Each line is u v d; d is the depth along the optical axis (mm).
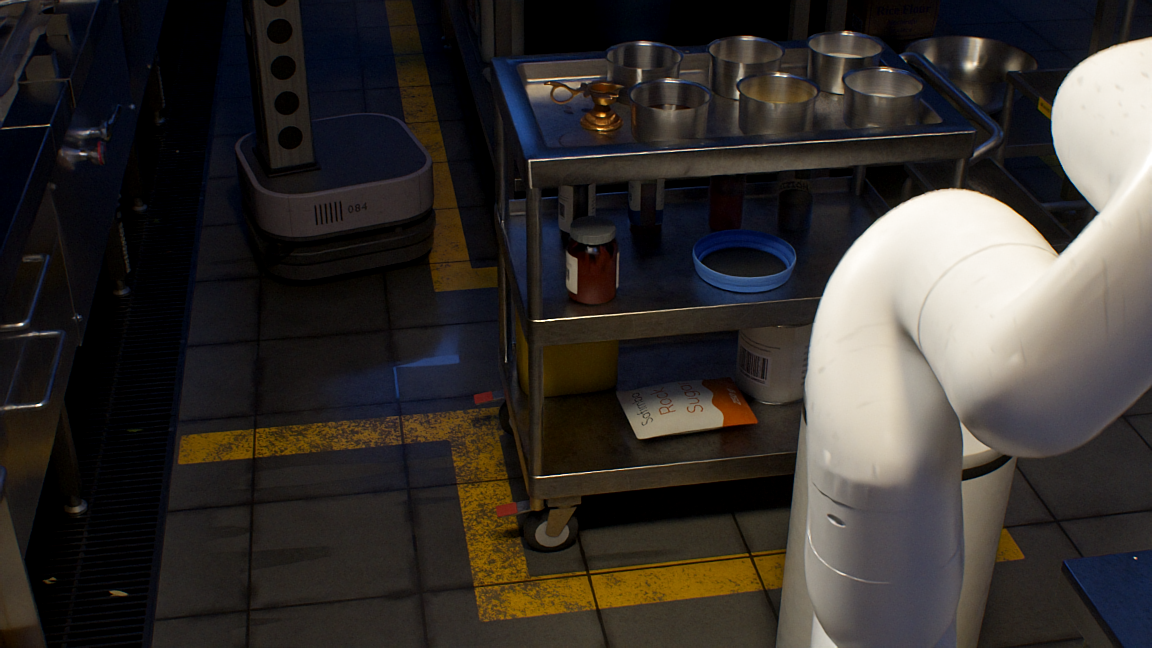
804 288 2409
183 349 3150
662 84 2295
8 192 2018
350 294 3363
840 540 767
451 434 2870
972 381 642
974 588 1972
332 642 2353
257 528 2611
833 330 749
